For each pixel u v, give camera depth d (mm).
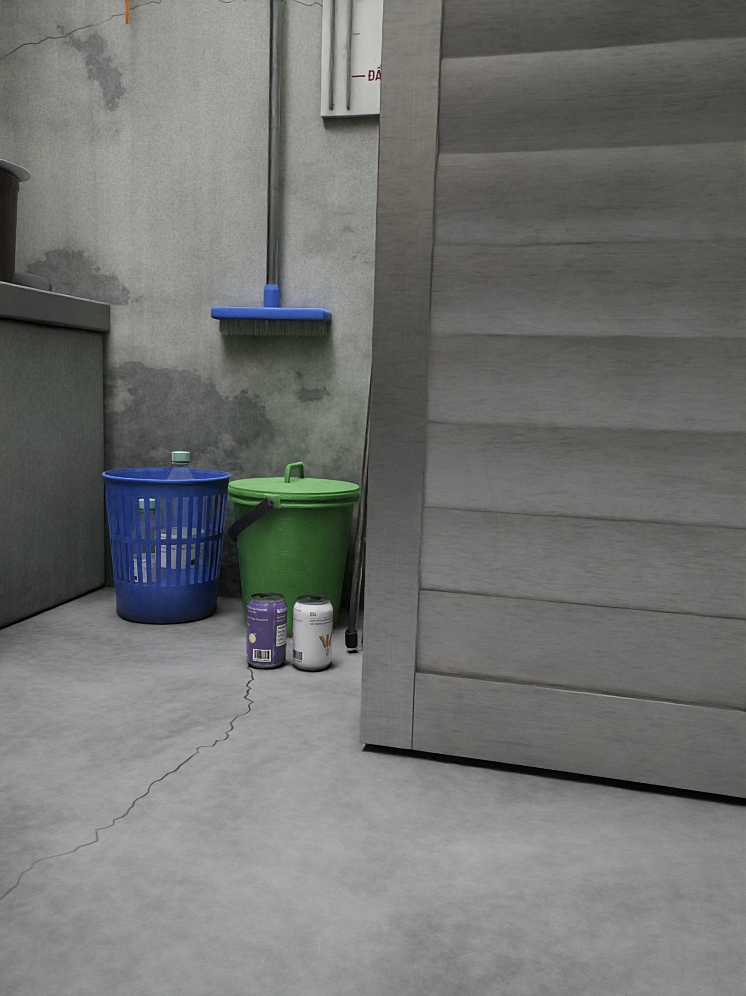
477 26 982
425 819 942
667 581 998
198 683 1344
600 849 894
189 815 934
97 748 1097
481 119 992
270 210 1731
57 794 974
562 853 883
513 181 991
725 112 928
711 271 949
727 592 983
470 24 983
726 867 870
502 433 1027
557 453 1013
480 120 992
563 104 968
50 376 1698
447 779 1040
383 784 1021
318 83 1719
